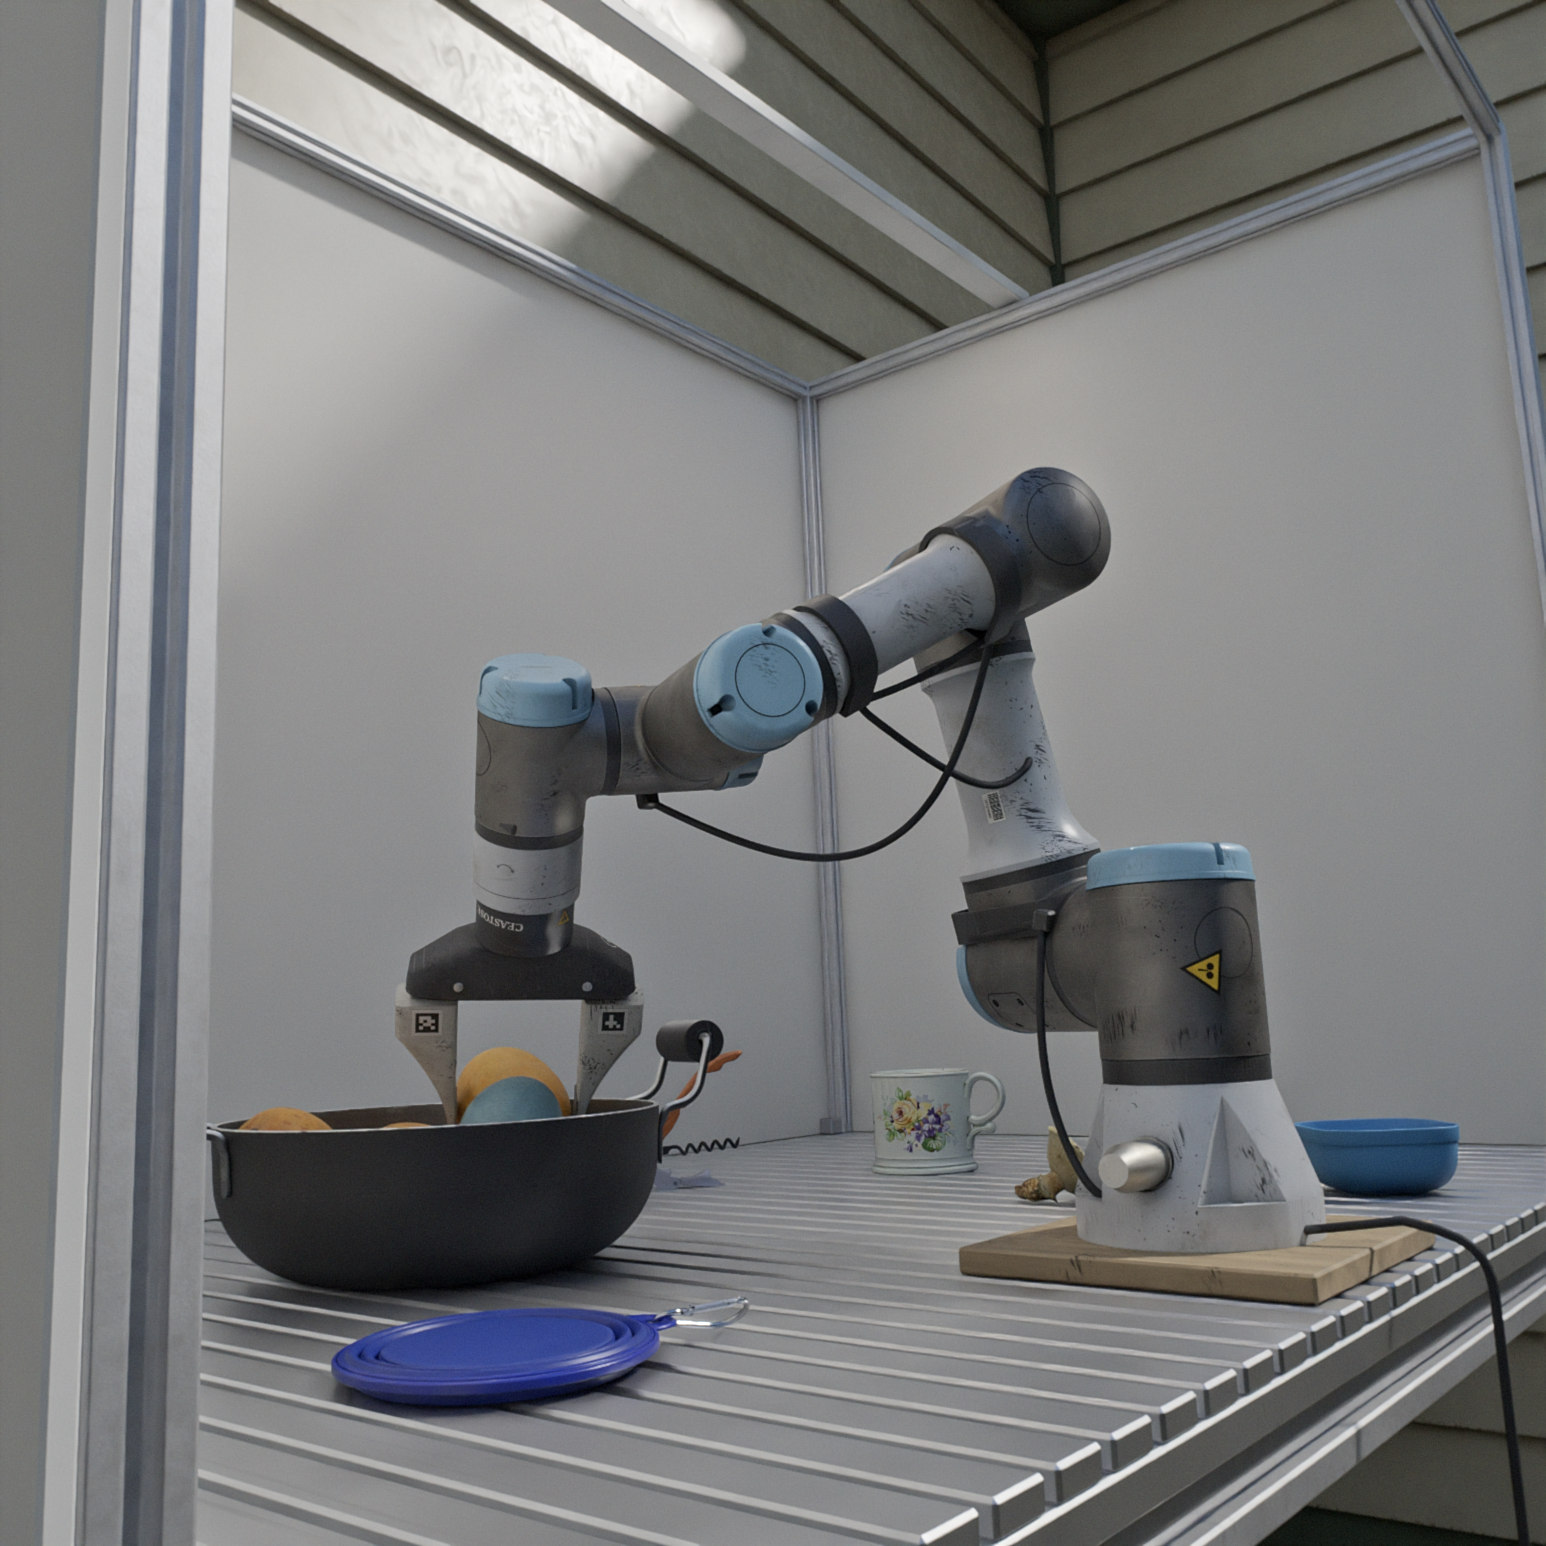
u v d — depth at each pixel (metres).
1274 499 1.486
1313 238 1.489
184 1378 0.235
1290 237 1.505
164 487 0.259
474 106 1.624
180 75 0.273
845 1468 0.443
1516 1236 0.870
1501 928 1.310
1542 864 1.294
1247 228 1.515
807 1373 0.563
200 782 0.252
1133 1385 0.525
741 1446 0.470
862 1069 1.734
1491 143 1.372
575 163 1.750
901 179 2.416
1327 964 1.403
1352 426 1.443
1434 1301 0.733
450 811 1.357
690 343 1.720
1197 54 2.741
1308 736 1.438
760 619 1.764
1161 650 1.547
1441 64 1.256
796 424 1.879
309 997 1.215
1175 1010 0.754
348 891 1.259
